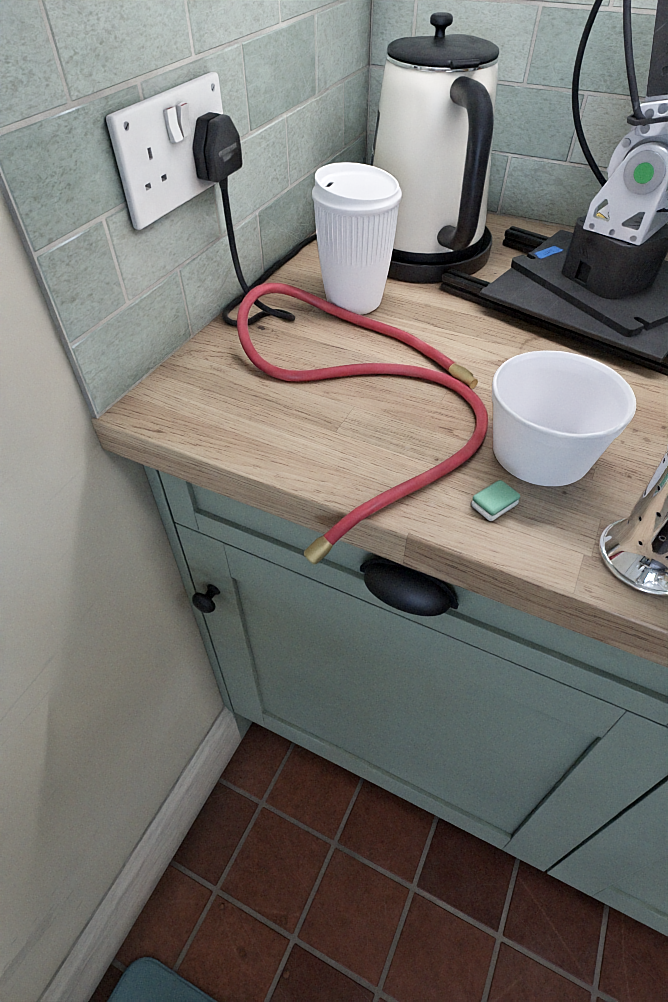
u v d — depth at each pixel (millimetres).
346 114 799
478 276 746
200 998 978
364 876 1095
